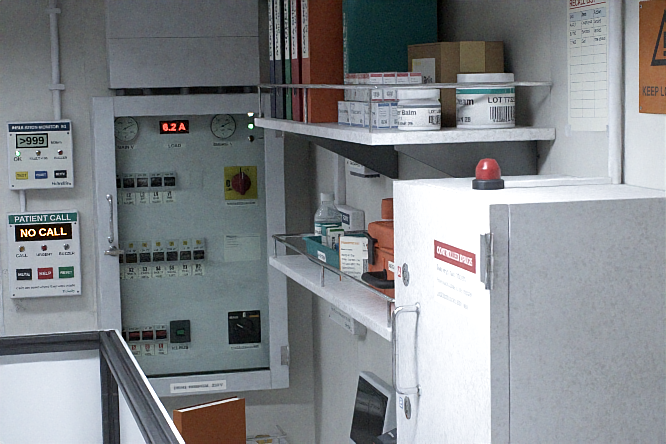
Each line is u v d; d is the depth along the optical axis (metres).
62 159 3.713
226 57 3.744
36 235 3.720
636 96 1.923
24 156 3.689
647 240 1.763
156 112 3.655
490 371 1.732
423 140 2.151
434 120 2.198
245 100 3.707
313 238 3.024
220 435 2.990
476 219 1.756
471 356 1.798
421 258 1.990
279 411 3.969
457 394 1.860
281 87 2.793
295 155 3.907
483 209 1.730
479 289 1.757
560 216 1.732
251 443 3.868
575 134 2.129
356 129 2.299
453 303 1.858
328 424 3.828
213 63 3.737
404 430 2.113
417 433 2.048
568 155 2.158
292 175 3.910
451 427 1.891
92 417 2.614
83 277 3.802
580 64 2.093
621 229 1.753
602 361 1.765
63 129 3.706
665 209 1.764
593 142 2.067
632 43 1.928
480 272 1.745
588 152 2.086
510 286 1.726
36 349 2.546
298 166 3.912
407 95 2.193
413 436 2.068
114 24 3.666
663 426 1.794
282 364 3.801
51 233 3.728
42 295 3.742
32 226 3.715
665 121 1.844
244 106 3.708
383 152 3.047
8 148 3.678
